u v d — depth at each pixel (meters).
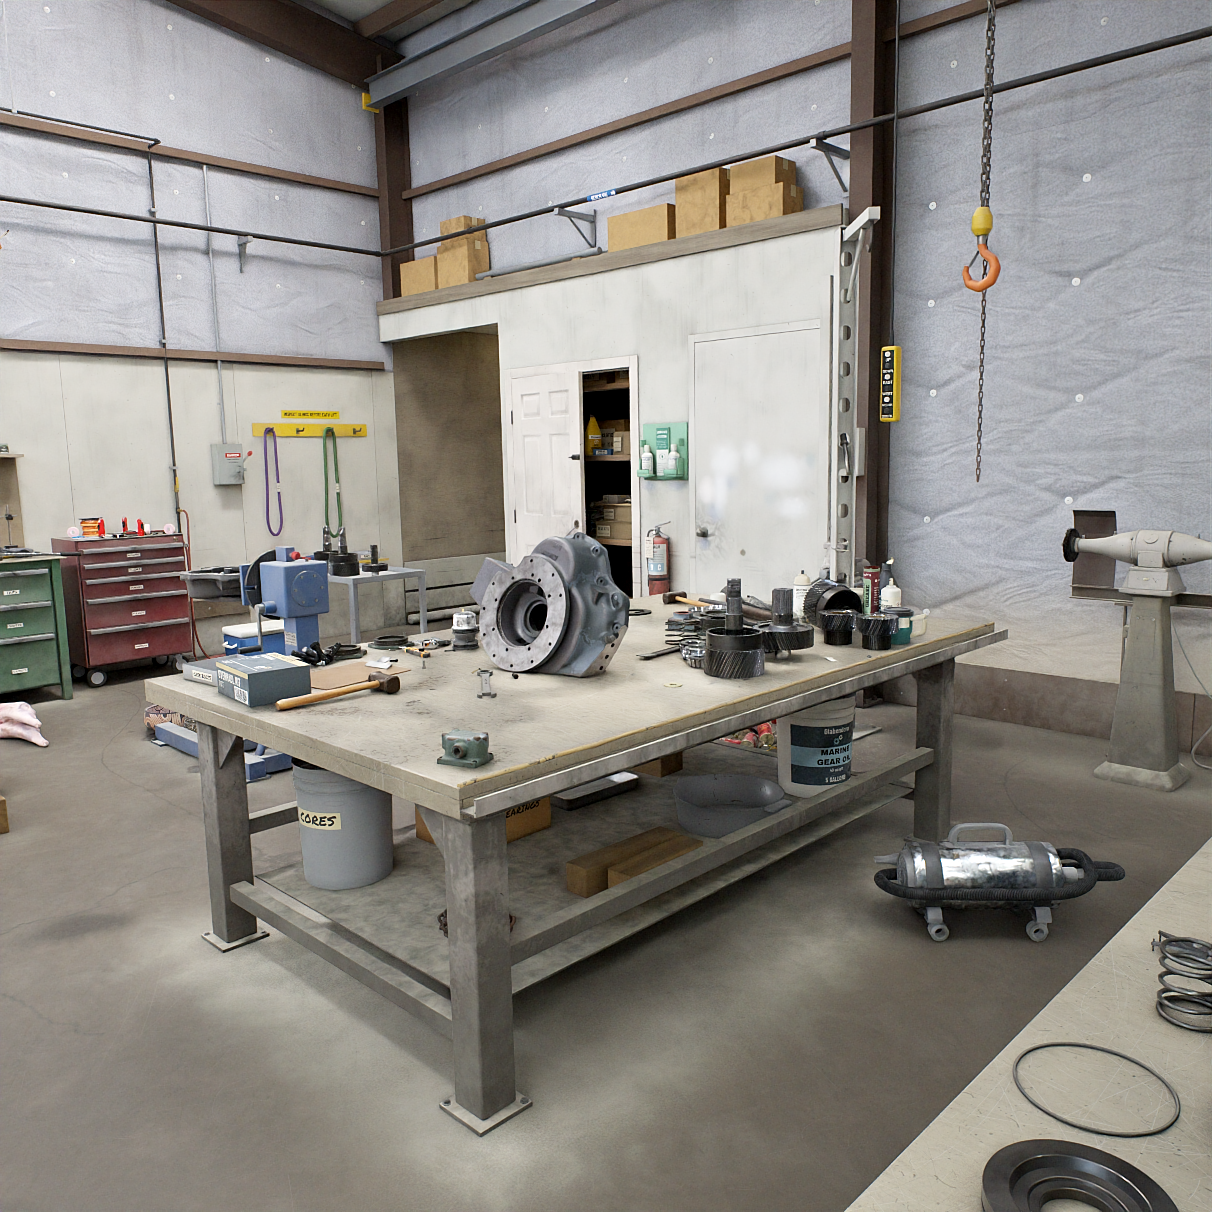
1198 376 4.623
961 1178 0.829
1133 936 1.233
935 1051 2.469
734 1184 2.032
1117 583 4.967
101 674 6.727
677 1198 1.997
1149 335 4.741
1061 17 4.858
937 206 5.406
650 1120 2.233
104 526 7.009
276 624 7.298
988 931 3.078
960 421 5.431
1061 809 4.104
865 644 3.266
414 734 2.354
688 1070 2.412
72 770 4.891
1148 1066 0.974
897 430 5.683
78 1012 2.721
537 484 7.341
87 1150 2.171
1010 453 5.265
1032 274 5.081
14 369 6.635
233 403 7.712
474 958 2.167
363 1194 2.025
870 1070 2.398
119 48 6.924
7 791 4.592
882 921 3.157
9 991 2.837
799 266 5.676
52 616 6.275
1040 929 3.025
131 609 6.778
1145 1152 0.856
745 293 5.949
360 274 8.408
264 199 7.757
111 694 6.503
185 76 7.256
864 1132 2.180
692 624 3.435
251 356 7.730
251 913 2.966
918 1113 2.239
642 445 6.581
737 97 6.164
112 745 5.315
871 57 5.279
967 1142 0.872
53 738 5.475
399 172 8.466
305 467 8.187
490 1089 2.228
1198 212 4.546
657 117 6.566
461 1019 2.229
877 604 3.500
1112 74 4.728
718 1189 2.019
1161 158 4.622
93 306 6.952
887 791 3.760
